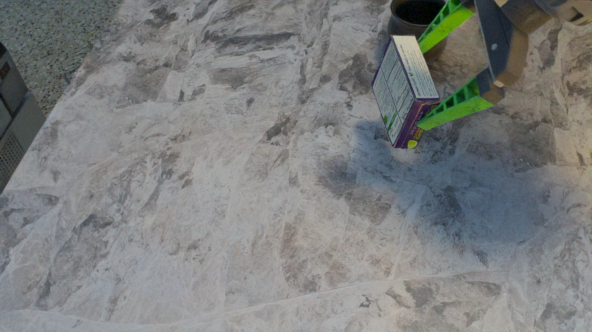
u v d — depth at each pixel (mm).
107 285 562
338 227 586
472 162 623
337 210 598
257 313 536
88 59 768
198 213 607
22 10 2399
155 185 632
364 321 524
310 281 552
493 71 462
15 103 1606
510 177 608
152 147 665
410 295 536
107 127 689
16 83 1595
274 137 662
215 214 605
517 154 625
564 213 575
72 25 2293
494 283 536
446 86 693
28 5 2417
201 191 624
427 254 560
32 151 675
